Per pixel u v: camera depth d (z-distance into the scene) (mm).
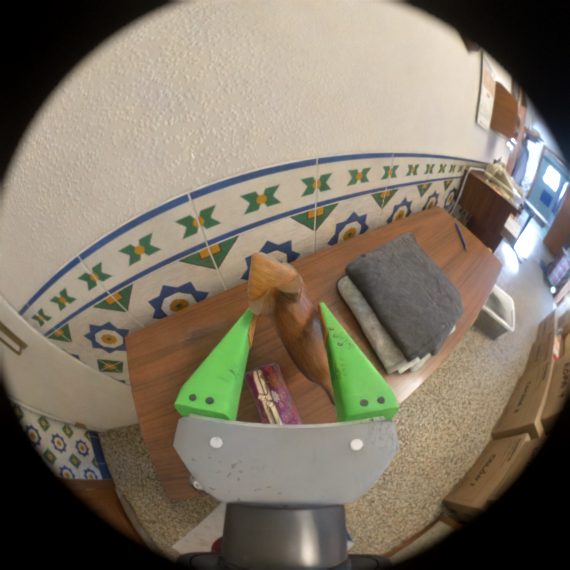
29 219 93
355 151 309
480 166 583
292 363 294
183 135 180
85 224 172
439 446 636
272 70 157
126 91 95
